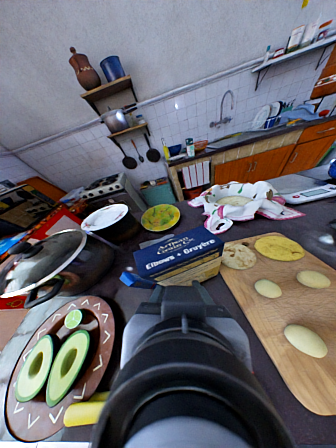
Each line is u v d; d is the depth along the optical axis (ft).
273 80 3.691
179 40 2.955
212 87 3.663
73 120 3.925
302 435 0.419
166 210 1.785
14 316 2.158
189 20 2.760
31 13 2.501
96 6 2.518
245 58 3.297
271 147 3.929
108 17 2.626
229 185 1.508
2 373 0.780
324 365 0.482
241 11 2.744
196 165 3.959
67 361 0.676
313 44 2.963
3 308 2.070
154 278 0.437
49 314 1.011
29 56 2.899
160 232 1.459
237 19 2.818
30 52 2.858
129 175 5.726
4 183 3.878
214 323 0.267
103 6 2.527
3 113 3.618
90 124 4.011
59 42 2.797
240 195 1.508
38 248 0.953
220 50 3.143
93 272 1.057
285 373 0.491
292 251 0.823
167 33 2.861
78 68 2.767
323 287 0.616
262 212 1.180
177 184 4.710
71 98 3.529
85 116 3.880
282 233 1.031
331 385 0.447
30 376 0.657
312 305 0.619
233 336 0.233
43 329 0.871
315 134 3.696
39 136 4.160
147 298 0.906
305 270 0.695
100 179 5.289
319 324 0.565
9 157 4.315
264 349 0.583
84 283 1.028
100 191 4.087
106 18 2.633
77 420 0.509
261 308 0.660
